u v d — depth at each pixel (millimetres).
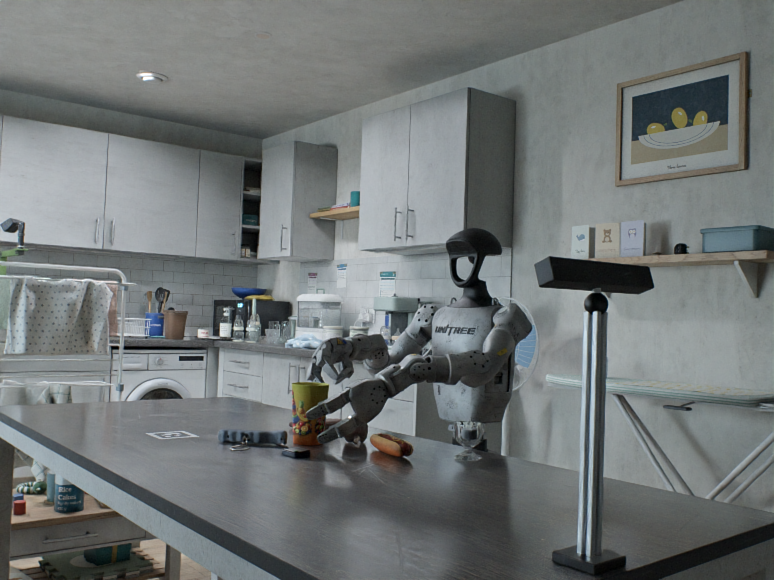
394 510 1069
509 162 3658
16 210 4316
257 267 5649
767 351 2687
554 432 3415
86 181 4562
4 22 3481
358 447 1579
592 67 3347
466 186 3479
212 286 5422
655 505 1147
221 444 1555
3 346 3115
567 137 3438
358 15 3285
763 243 2595
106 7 3278
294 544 893
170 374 4638
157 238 4838
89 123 4896
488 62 3827
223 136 5491
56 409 1991
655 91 3079
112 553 2659
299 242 4699
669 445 2968
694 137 2935
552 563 853
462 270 3919
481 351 1678
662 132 3046
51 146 4436
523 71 3667
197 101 4715
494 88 3815
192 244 4986
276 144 5521
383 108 4532
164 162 4869
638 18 3172
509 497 1172
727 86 2838
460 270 3931
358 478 1274
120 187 4691
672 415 2965
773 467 2649
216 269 5442
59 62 4036
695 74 2943
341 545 896
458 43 3578
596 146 3311
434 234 3618
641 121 3124
